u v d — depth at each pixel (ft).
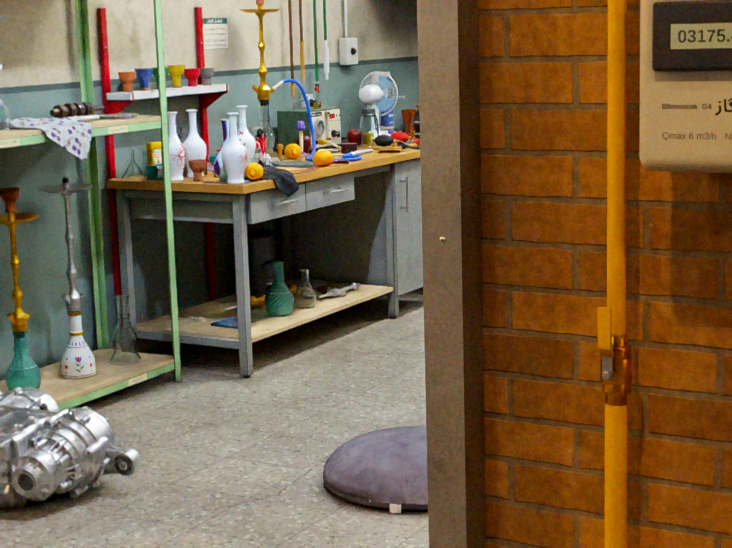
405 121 24.896
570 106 6.611
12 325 16.851
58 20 18.351
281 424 16.580
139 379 18.019
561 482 6.968
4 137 15.670
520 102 6.734
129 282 19.545
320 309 20.570
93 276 19.097
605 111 6.529
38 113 18.139
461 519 7.025
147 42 19.960
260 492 14.188
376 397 17.649
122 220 19.377
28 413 14.167
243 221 18.422
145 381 18.786
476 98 6.802
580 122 6.599
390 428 14.811
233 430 16.391
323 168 19.874
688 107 5.763
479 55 6.800
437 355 6.935
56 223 18.566
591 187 6.627
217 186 18.347
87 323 19.230
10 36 17.618
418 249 22.651
